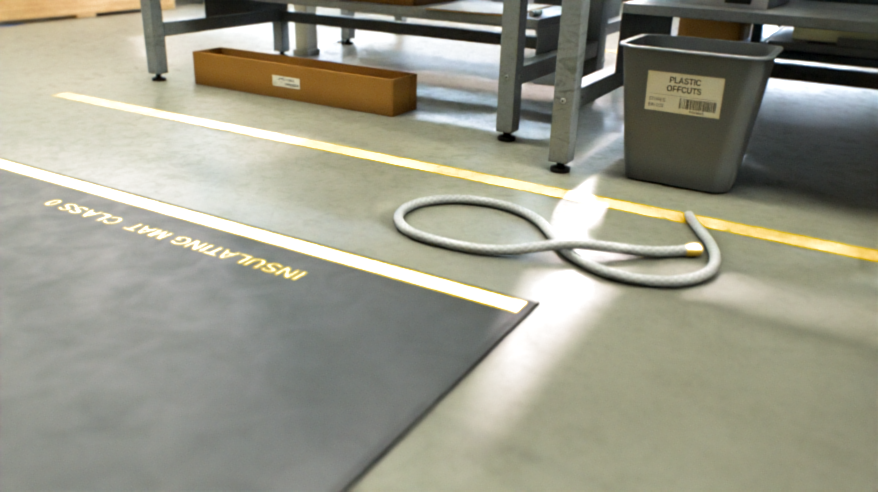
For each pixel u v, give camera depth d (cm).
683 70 132.0
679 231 121.3
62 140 158.7
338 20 242.9
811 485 66.4
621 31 157.4
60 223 115.2
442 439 70.7
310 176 141.5
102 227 114.2
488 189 137.7
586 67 207.8
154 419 71.3
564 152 145.7
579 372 82.1
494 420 73.7
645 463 68.4
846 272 108.5
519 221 123.3
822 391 80.1
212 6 227.0
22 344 82.9
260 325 88.3
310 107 193.0
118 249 107.0
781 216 129.1
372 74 197.6
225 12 232.0
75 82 212.5
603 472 67.1
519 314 92.8
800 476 67.4
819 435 73.0
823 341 89.9
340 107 193.0
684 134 136.6
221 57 207.4
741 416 75.5
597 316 94.0
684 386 80.2
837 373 83.4
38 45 268.2
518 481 65.7
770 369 83.8
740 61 126.8
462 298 96.2
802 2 167.9
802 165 158.0
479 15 182.5
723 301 98.8
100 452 66.8
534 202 131.9
